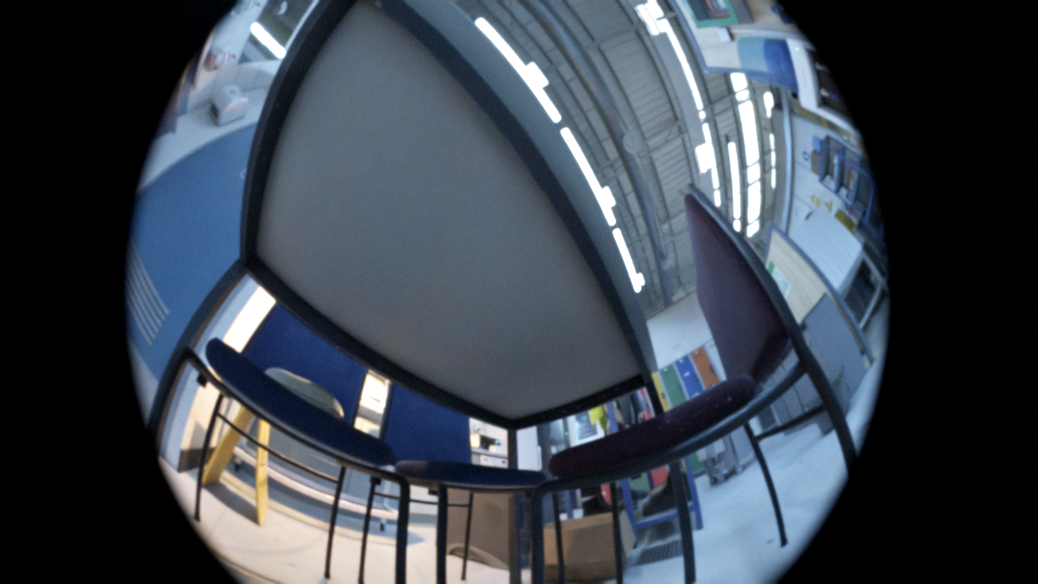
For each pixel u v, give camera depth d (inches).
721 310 13.42
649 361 24.01
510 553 19.21
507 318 17.90
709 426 6.96
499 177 10.88
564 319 18.13
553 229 12.90
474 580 17.55
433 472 15.24
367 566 13.62
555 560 18.52
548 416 31.35
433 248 13.59
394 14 3.95
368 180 10.38
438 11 5.03
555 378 24.98
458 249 13.70
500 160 10.29
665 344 137.81
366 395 79.81
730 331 12.13
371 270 14.50
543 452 119.23
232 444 11.71
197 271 11.07
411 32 4.72
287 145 7.75
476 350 20.82
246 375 5.59
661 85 186.32
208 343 4.28
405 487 10.71
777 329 5.60
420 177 10.64
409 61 6.61
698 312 129.76
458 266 14.54
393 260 14.04
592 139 253.02
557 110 231.91
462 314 17.54
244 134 19.72
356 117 7.97
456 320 18.00
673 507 24.46
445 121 8.85
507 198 11.65
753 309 7.72
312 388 12.28
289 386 11.22
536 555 7.12
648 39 143.19
